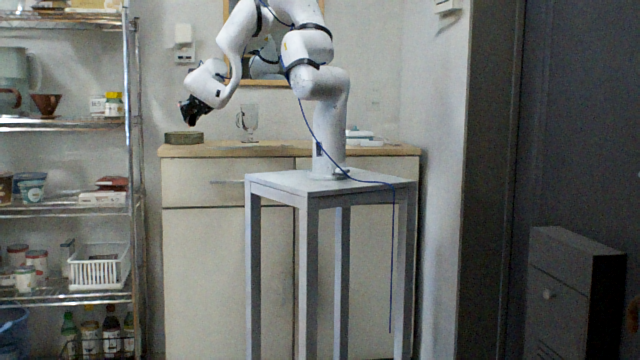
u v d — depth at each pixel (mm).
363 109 2539
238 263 2160
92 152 2385
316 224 1546
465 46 1889
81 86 2342
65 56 2316
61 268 2398
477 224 1920
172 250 2114
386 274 2259
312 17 1718
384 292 2269
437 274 2156
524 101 1842
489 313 1974
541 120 1748
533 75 1788
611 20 1436
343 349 2055
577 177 1579
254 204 1795
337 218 1999
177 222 2102
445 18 2048
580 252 1427
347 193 1599
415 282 2394
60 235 2412
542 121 1743
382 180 1709
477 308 1964
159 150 2066
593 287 1393
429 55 2204
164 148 2120
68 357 2289
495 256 1947
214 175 2100
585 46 1537
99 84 2352
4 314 2292
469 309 1959
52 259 2421
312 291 1567
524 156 1847
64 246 2272
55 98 2045
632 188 1372
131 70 2364
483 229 1926
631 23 1368
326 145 1700
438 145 2128
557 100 1666
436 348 2176
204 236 2125
